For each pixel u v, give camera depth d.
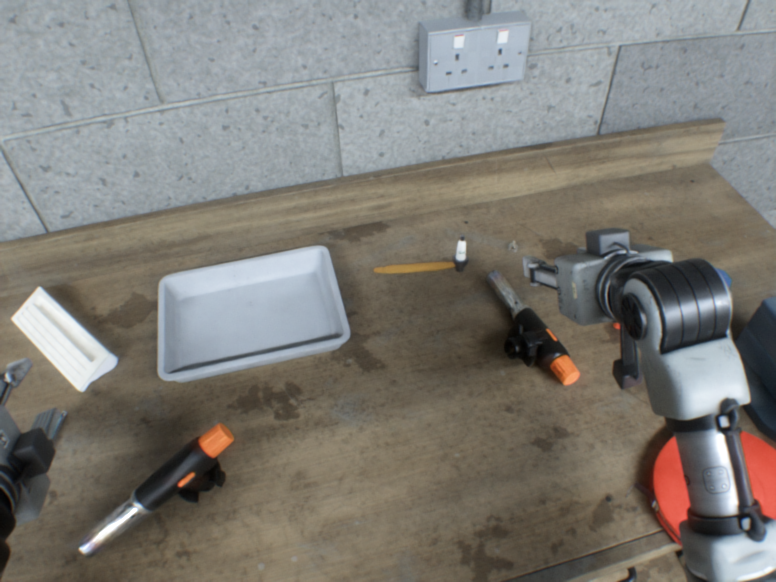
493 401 0.730
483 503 0.642
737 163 1.124
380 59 0.785
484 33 0.750
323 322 0.818
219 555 0.609
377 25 0.748
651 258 0.521
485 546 0.610
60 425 0.710
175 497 0.653
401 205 0.947
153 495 0.598
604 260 0.521
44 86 0.690
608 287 0.502
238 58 0.733
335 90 0.802
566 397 0.731
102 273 0.889
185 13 0.675
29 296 0.868
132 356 0.788
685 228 0.938
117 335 0.813
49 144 0.746
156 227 0.854
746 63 0.942
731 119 1.031
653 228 0.939
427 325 0.814
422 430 0.705
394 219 0.964
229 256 0.915
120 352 0.793
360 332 0.808
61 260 0.851
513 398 0.732
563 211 0.970
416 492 0.653
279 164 0.867
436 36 0.737
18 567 0.597
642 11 0.823
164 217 0.846
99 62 0.689
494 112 0.895
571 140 0.953
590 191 1.005
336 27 0.737
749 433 0.687
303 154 0.865
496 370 0.761
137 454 0.690
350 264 0.897
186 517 0.637
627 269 0.487
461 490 0.653
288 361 0.778
